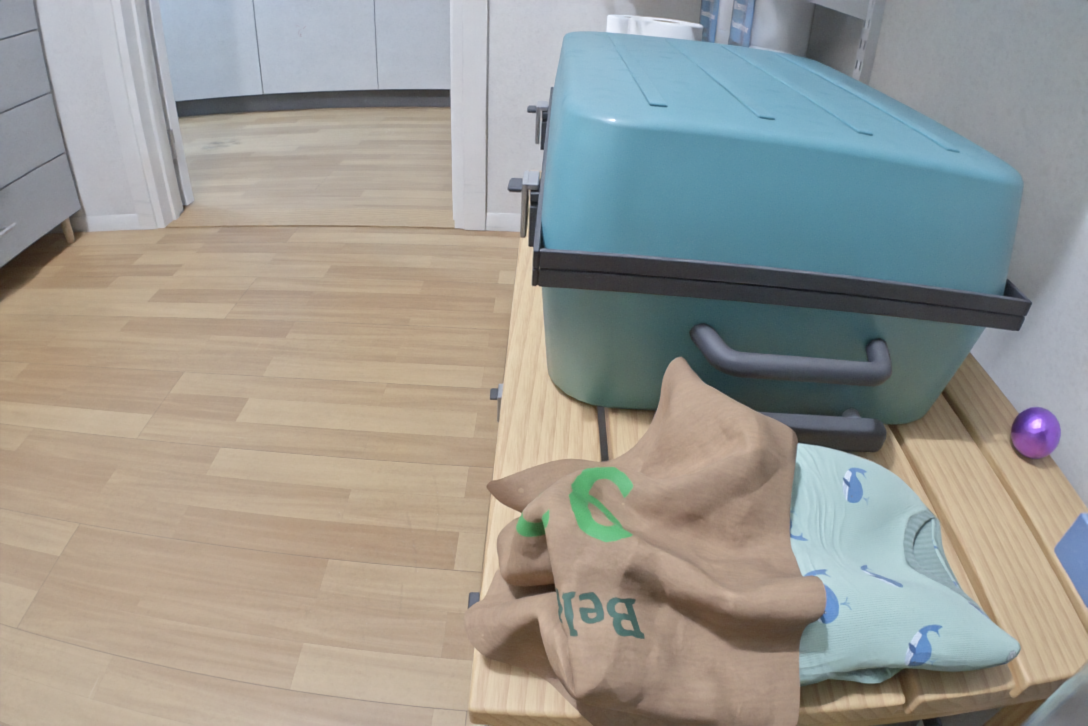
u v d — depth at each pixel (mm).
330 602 763
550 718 279
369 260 1530
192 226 1710
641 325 401
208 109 2919
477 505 908
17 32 1224
